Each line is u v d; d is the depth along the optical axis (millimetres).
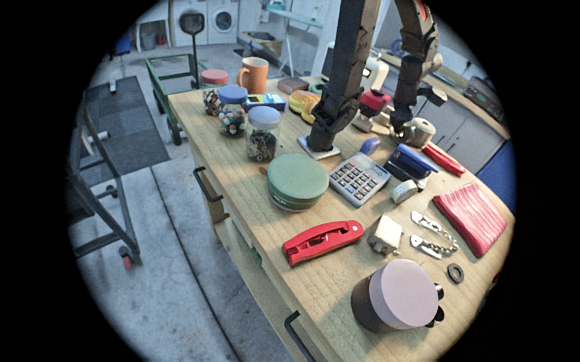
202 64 1608
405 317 194
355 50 309
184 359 762
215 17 3197
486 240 380
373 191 415
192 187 1378
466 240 386
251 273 861
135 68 2473
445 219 424
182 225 1184
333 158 487
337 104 390
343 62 334
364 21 274
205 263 1069
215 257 1102
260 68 555
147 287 924
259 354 842
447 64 1461
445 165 553
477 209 453
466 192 485
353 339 244
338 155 499
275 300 807
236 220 478
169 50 3090
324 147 469
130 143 1528
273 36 2863
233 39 3730
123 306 834
